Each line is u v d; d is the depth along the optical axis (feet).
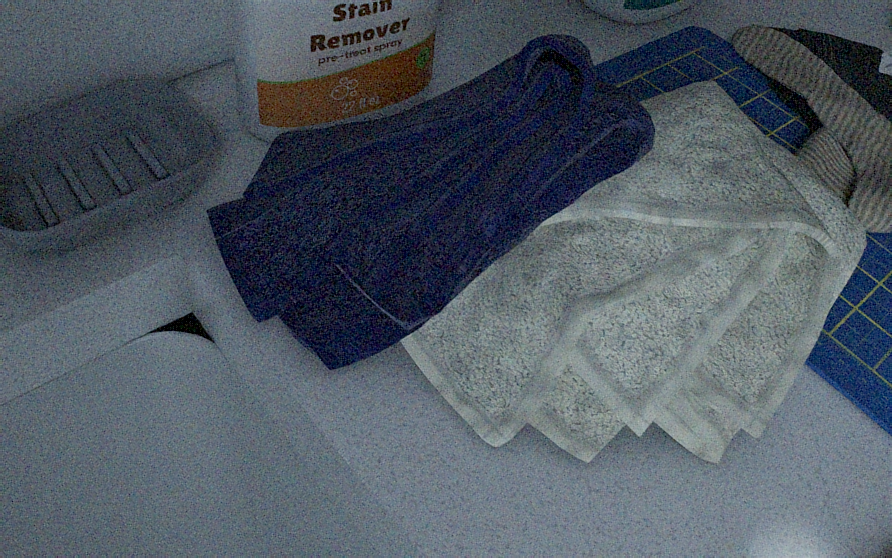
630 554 0.992
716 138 1.138
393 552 1.056
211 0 1.484
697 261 1.077
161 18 1.441
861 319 1.258
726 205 1.070
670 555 0.993
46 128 1.341
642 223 1.103
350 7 1.289
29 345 1.172
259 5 1.250
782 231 1.096
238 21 1.303
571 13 1.804
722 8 1.895
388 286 1.124
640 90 1.608
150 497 1.547
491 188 1.090
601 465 1.073
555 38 1.098
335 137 1.354
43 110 1.398
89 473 1.406
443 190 1.145
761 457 1.094
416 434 1.085
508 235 1.121
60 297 1.183
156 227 1.289
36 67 1.339
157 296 1.282
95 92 1.377
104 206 1.198
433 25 1.431
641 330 1.057
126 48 1.433
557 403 1.076
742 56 1.713
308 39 1.298
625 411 1.047
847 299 1.284
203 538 1.707
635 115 1.085
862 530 1.024
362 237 1.168
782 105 1.627
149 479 1.516
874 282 1.315
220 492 1.592
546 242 1.128
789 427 1.129
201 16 1.492
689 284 1.086
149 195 1.239
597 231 1.104
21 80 1.335
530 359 1.077
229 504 1.608
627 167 1.113
